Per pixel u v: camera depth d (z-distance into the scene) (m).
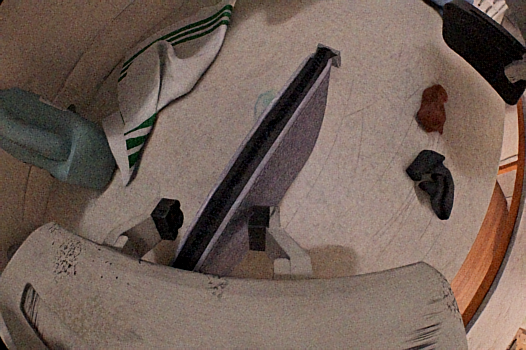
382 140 0.164
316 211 0.162
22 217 0.173
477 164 0.134
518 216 0.105
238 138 0.187
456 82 0.157
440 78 0.163
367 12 0.201
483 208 0.122
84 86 0.236
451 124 0.151
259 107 0.191
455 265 0.120
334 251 0.152
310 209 0.163
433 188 0.124
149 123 0.198
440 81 0.162
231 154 0.185
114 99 0.247
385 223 0.149
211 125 0.196
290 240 0.074
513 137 0.352
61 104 0.205
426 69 0.169
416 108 0.163
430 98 0.149
